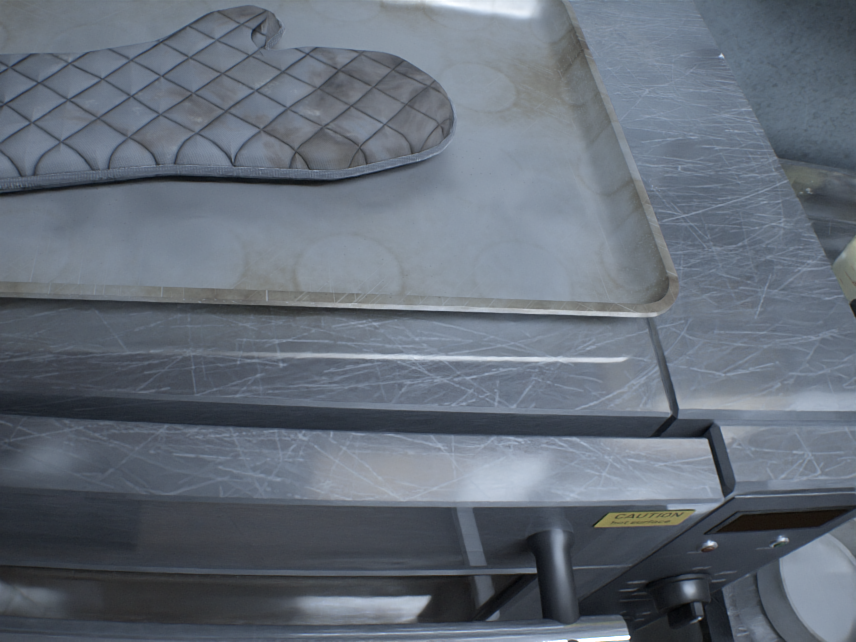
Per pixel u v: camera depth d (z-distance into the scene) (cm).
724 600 70.3
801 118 100.2
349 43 49.3
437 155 43.9
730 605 70.0
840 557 75.5
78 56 39.3
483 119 47.0
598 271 40.7
